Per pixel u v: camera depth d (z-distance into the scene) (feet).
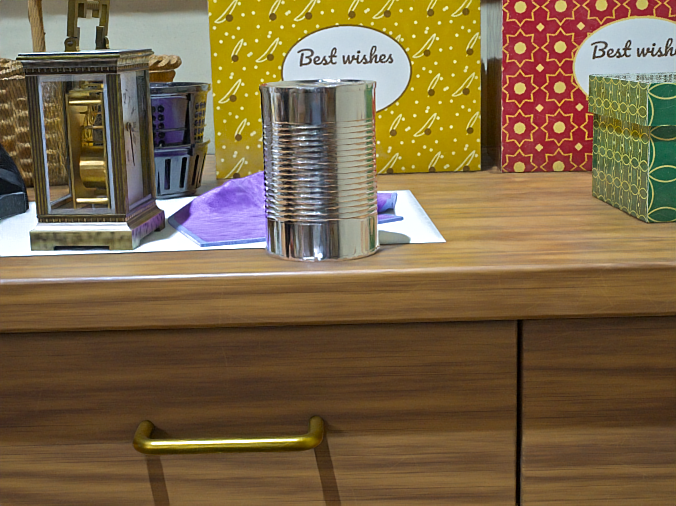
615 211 2.818
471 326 2.315
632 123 2.710
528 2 3.475
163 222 2.726
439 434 2.363
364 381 2.339
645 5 3.458
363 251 2.339
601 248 2.369
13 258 2.431
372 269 2.232
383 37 3.545
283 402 2.348
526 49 3.504
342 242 2.305
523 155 3.572
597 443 2.368
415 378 2.338
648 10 3.461
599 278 2.228
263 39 3.532
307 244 2.301
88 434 2.361
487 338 2.321
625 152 2.770
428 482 2.385
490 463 2.376
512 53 3.509
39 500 2.391
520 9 3.480
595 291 2.234
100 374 2.334
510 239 2.493
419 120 3.603
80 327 2.247
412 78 3.575
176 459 2.373
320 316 2.242
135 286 2.229
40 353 2.325
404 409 2.351
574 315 2.245
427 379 2.338
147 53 2.597
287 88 2.241
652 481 2.385
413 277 2.227
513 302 2.238
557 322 2.314
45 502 2.392
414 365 2.332
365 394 2.345
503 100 3.540
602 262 2.234
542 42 3.497
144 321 2.244
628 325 2.316
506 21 3.490
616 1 3.460
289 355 2.327
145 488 2.386
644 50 3.486
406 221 2.741
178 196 3.231
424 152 3.624
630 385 2.342
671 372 2.337
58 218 2.491
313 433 2.252
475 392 2.344
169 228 2.733
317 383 2.339
